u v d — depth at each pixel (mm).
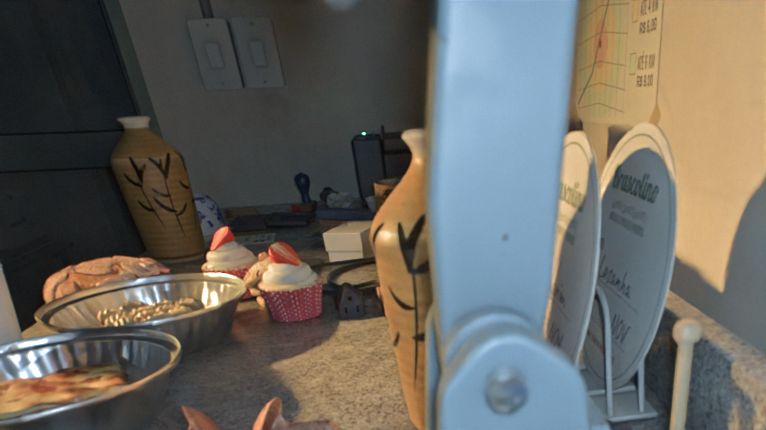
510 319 223
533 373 214
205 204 1190
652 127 416
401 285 388
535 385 216
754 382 342
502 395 207
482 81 199
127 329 577
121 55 1383
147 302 738
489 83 200
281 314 713
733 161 516
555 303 456
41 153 1558
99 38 1483
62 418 442
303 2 1380
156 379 480
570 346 416
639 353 418
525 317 231
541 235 222
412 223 369
